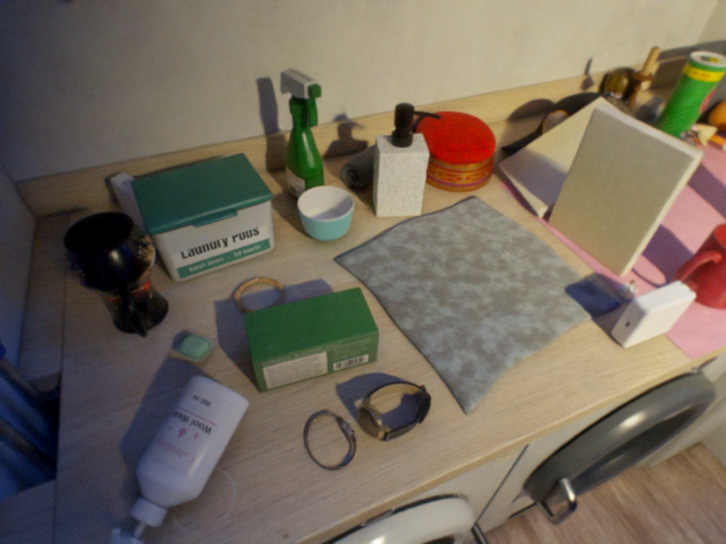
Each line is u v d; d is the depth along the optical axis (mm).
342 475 475
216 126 800
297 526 440
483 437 506
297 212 789
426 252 715
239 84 767
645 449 1083
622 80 1029
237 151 828
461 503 767
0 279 588
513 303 642
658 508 1303
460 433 509
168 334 600
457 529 742
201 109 770
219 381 551
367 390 546
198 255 643
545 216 788
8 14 591
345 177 832
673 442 1253
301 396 539
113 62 673
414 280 671
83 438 499
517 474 871
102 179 765
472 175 821
